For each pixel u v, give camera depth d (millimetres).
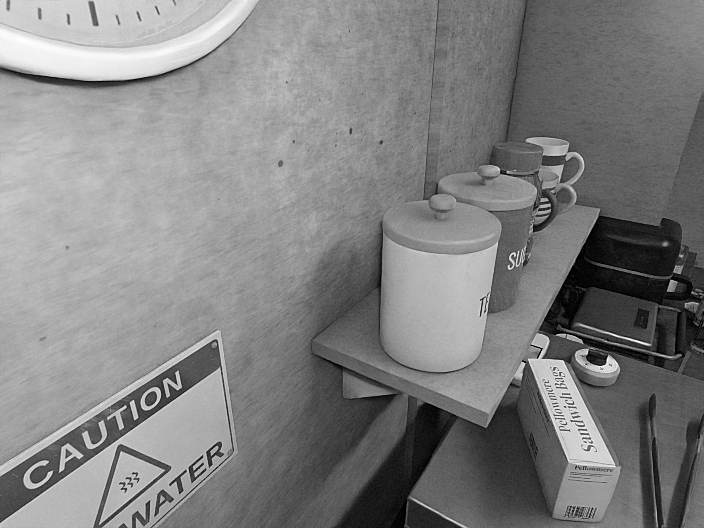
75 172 264
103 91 266
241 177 371
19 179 241
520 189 533
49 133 248
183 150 320
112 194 285
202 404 393
